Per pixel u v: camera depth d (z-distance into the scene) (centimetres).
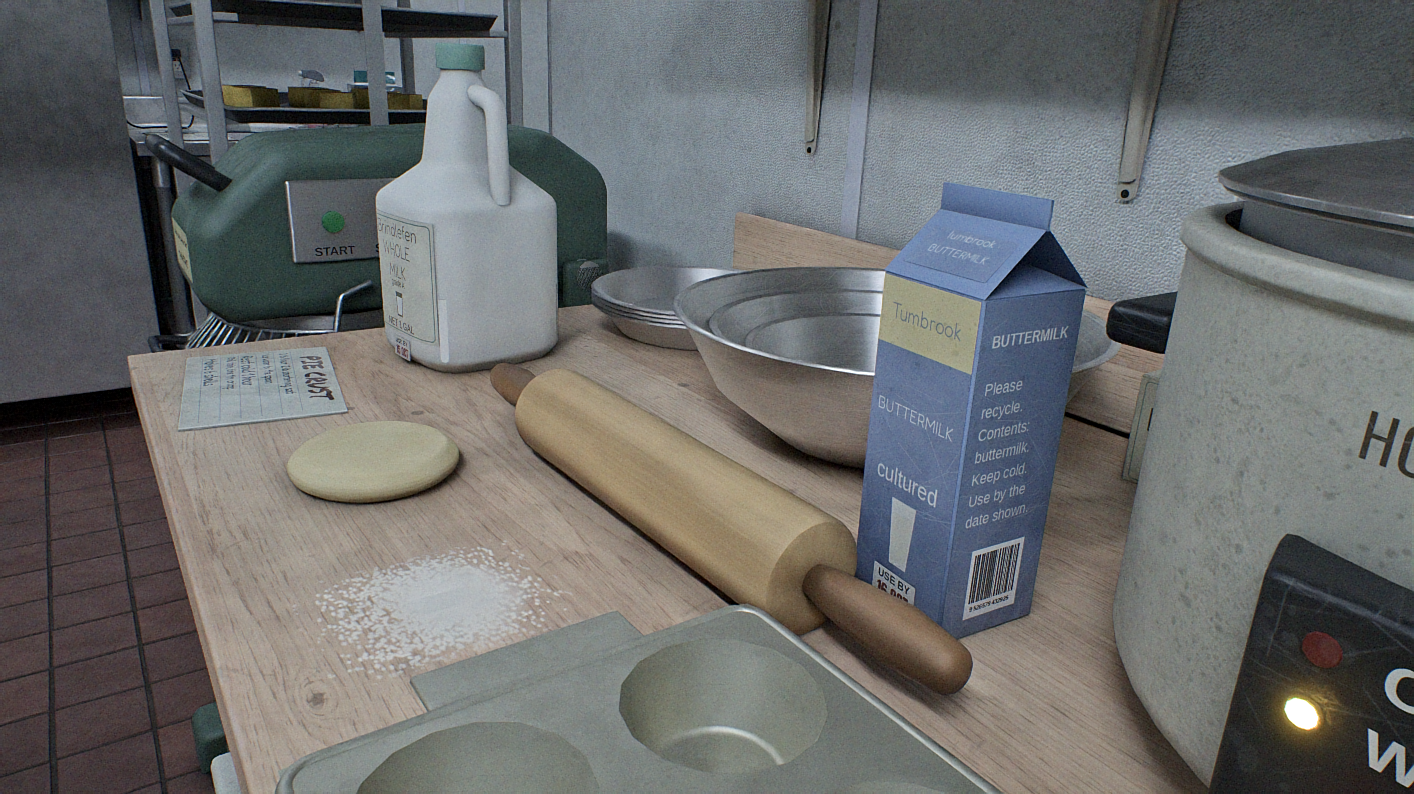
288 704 43.2
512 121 173.3
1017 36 89.1
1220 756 30.8
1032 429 48.1
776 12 117.5
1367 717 26.7
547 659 40.3
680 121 139.1
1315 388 29.7
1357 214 28.7
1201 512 35.0
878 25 103.6
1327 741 27.7
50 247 276.6
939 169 99.4
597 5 154.5
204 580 53.0
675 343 99.5
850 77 108.4
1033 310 45.4
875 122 106.1
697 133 135.9
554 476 68.2
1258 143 72.7
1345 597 27.0
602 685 38.7
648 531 56.5
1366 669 26.6
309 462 63.6
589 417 62.8
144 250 290.1
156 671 187.1
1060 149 87.1
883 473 51.5
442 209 83.7
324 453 65.0
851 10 106.7
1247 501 32.5
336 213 114.7
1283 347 30.8
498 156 85.1
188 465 67.5
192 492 63.4
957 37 94.9
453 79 86.5
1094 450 77.4
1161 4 75.8
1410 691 25.7
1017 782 40.3
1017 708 45.1
